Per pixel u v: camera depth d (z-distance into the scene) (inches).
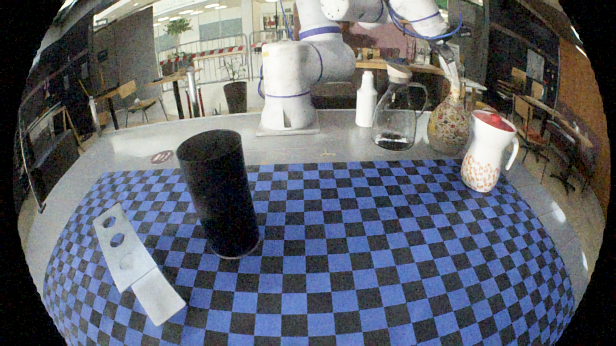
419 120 37.05
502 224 17.17
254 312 12.63
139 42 143.47
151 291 12.69
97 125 60.67
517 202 19.33
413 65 56.71
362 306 12.92
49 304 6.05
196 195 13.00
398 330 11.26
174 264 15.12
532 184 21.74
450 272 14.18
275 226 18.78
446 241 16.59
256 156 27.88
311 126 33.33
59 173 45.58
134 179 24.21
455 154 27.87
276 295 13.73
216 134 15.07
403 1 19.20
